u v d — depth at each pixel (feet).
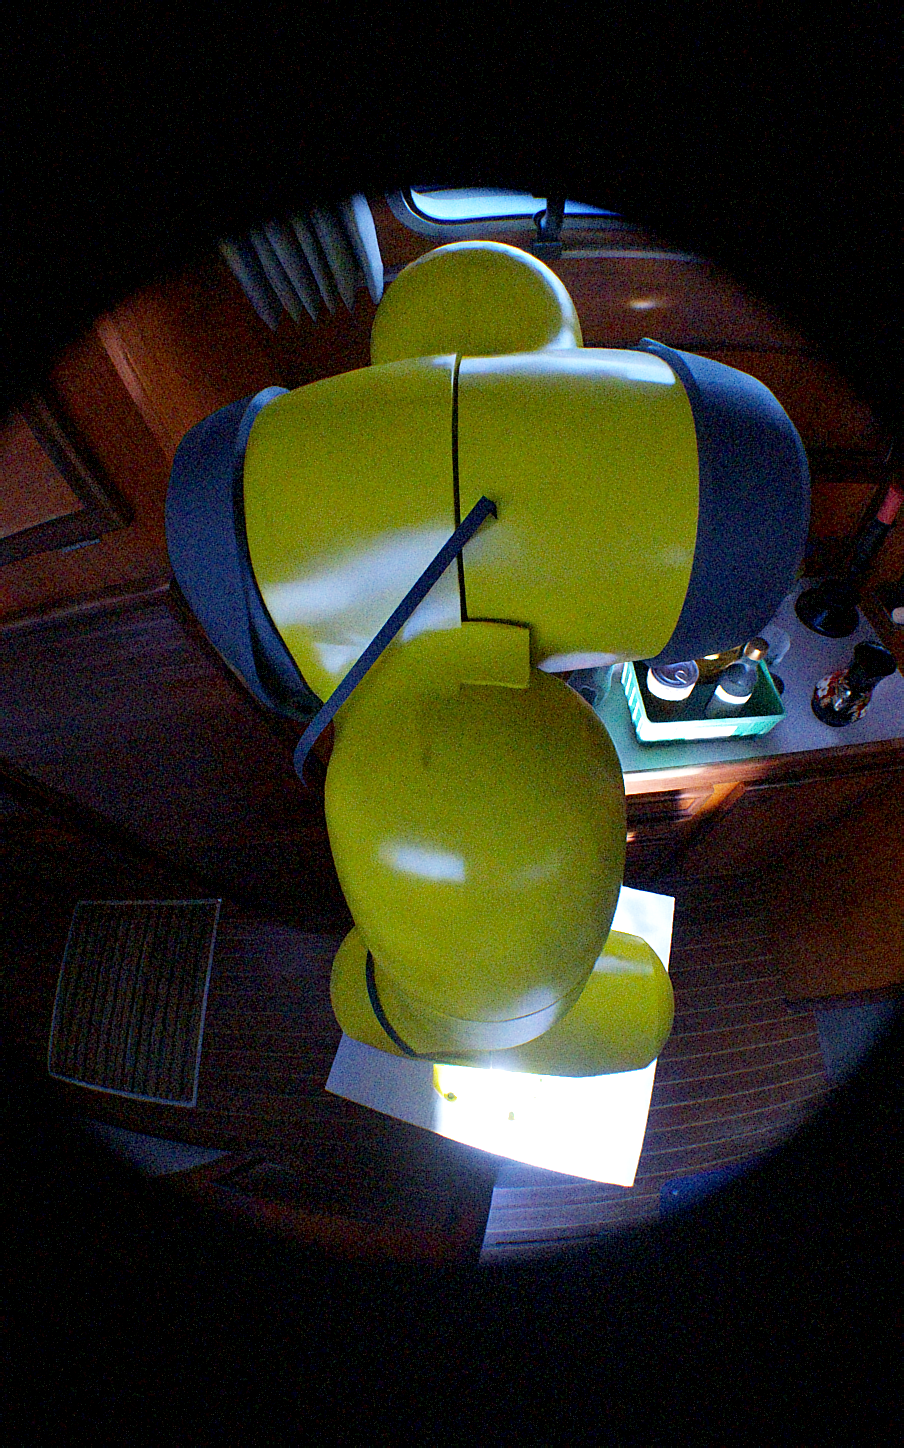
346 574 0.425
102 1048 4.759
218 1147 4.060
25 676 1.618
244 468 0.427
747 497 0.365
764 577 0.401
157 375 0.942
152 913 5.575
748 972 4.358
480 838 0.356
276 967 5.060
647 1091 1.777
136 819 2.881
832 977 3.448
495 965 0.420
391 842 0.373
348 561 0.420
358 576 0.424
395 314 0.554
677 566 0.403
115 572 1.315
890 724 2.460
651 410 0.372
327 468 0.402
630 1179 1.606
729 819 3.108
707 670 2.659
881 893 2.900
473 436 0.381
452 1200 3.256
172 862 3.795
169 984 5.115
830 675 2.439
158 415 0.954
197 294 1.087
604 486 0.376
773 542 0.382
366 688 0.460
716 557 0.387
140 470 1.060
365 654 0.416
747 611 0.429
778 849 3.918
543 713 0.408
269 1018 4.783
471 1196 3.346
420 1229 2.633
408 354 0.564
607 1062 0.932
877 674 2.112
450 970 0.433
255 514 0.429
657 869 4.325
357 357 1.673
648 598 0.424
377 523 0.404
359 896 0.432
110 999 5.060
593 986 0.959
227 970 5.103
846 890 3.302
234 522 0.425
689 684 2.376
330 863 3.777
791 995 4.077
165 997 5.017
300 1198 2.998
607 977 0.971
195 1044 4.715
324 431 0.404
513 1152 1.732
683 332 1.619
